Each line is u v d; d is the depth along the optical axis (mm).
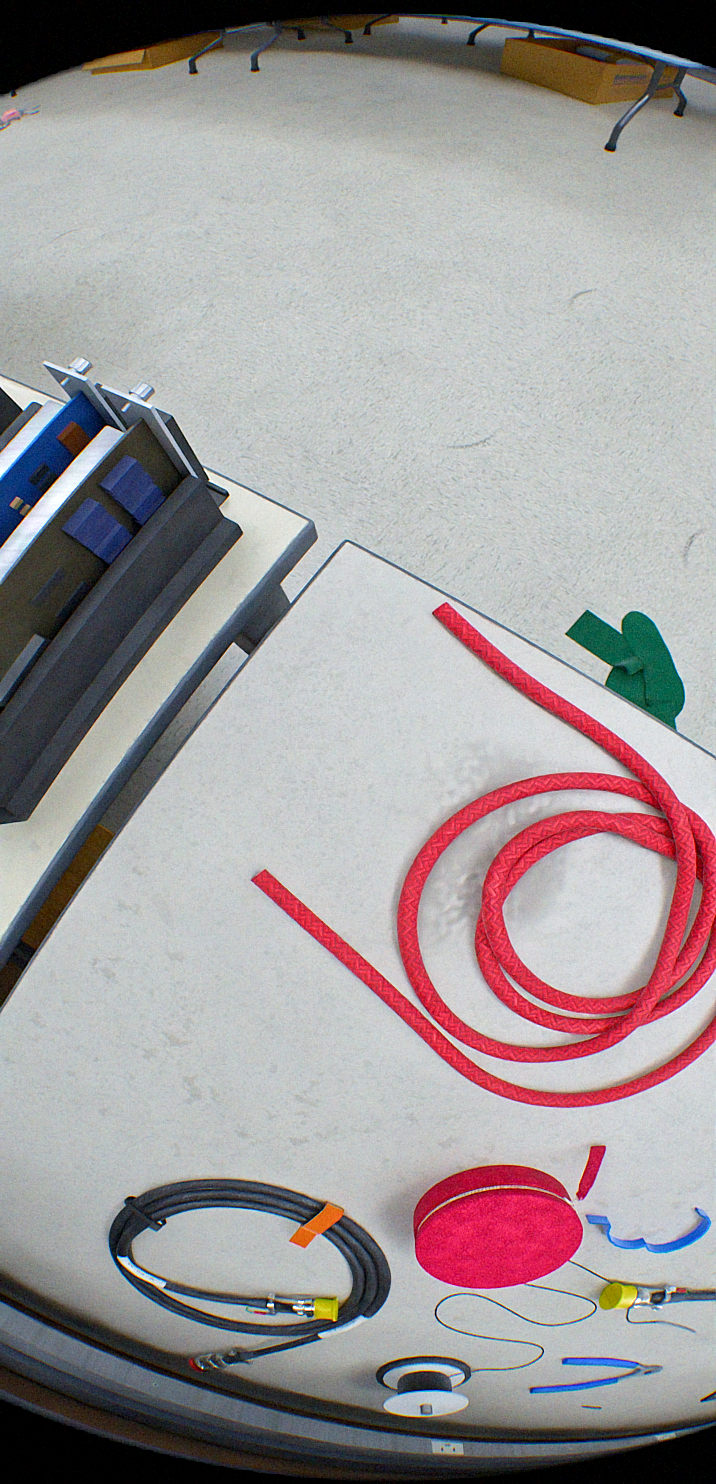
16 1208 455
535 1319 454
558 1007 457
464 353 1401
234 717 471
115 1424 294
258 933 466
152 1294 447
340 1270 456
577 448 1395
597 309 1410
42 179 1424
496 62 1466
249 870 467
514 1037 465
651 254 1419
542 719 472
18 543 329
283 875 467
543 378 1401
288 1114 461
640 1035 465
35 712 402
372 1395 448
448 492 1389
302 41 1474
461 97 1447
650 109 1457
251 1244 457
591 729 461
